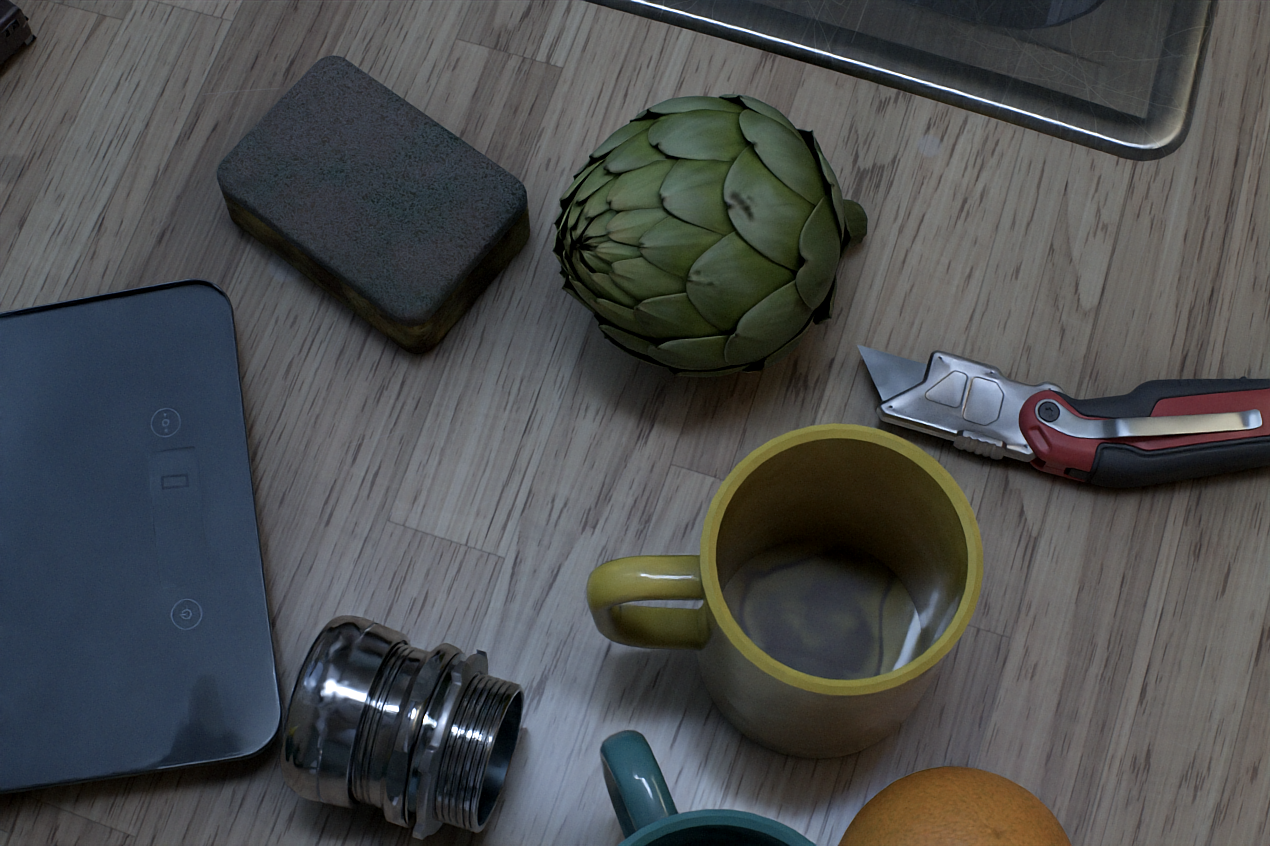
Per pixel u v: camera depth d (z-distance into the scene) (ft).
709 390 2.414
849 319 2.447
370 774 2.097
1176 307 2.458
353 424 2.395
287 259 2.444
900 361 2.392
